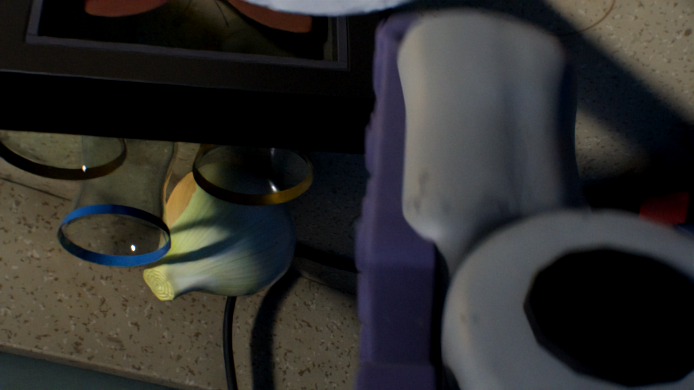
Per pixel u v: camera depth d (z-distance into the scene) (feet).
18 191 1.691
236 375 1.828
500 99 0.167
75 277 1.687
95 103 0.874
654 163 1.710
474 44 0.179
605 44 1.411
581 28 1.377
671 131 1.621
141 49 0.869
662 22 1.373
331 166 1.685
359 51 0.913
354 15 0.940
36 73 0.834
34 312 1.604
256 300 1.952
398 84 0.177
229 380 1.763
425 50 0.178
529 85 0.171
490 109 0.165
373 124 0.185
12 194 1.680
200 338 1.810
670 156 1.691
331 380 1.992
